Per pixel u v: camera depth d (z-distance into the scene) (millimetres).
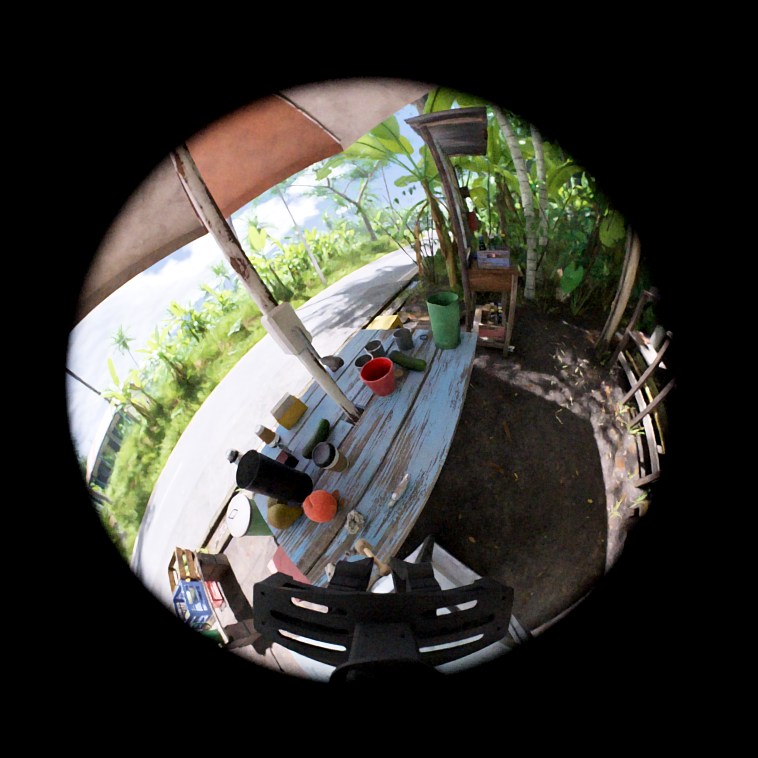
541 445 670
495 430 896
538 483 549
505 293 1304
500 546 438
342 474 406
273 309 261
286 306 273
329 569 206
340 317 3247
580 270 629
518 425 832
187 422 3936
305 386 1980
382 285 3920
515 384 1022
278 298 7882
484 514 605
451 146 377
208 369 5214
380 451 416
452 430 378
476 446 892
